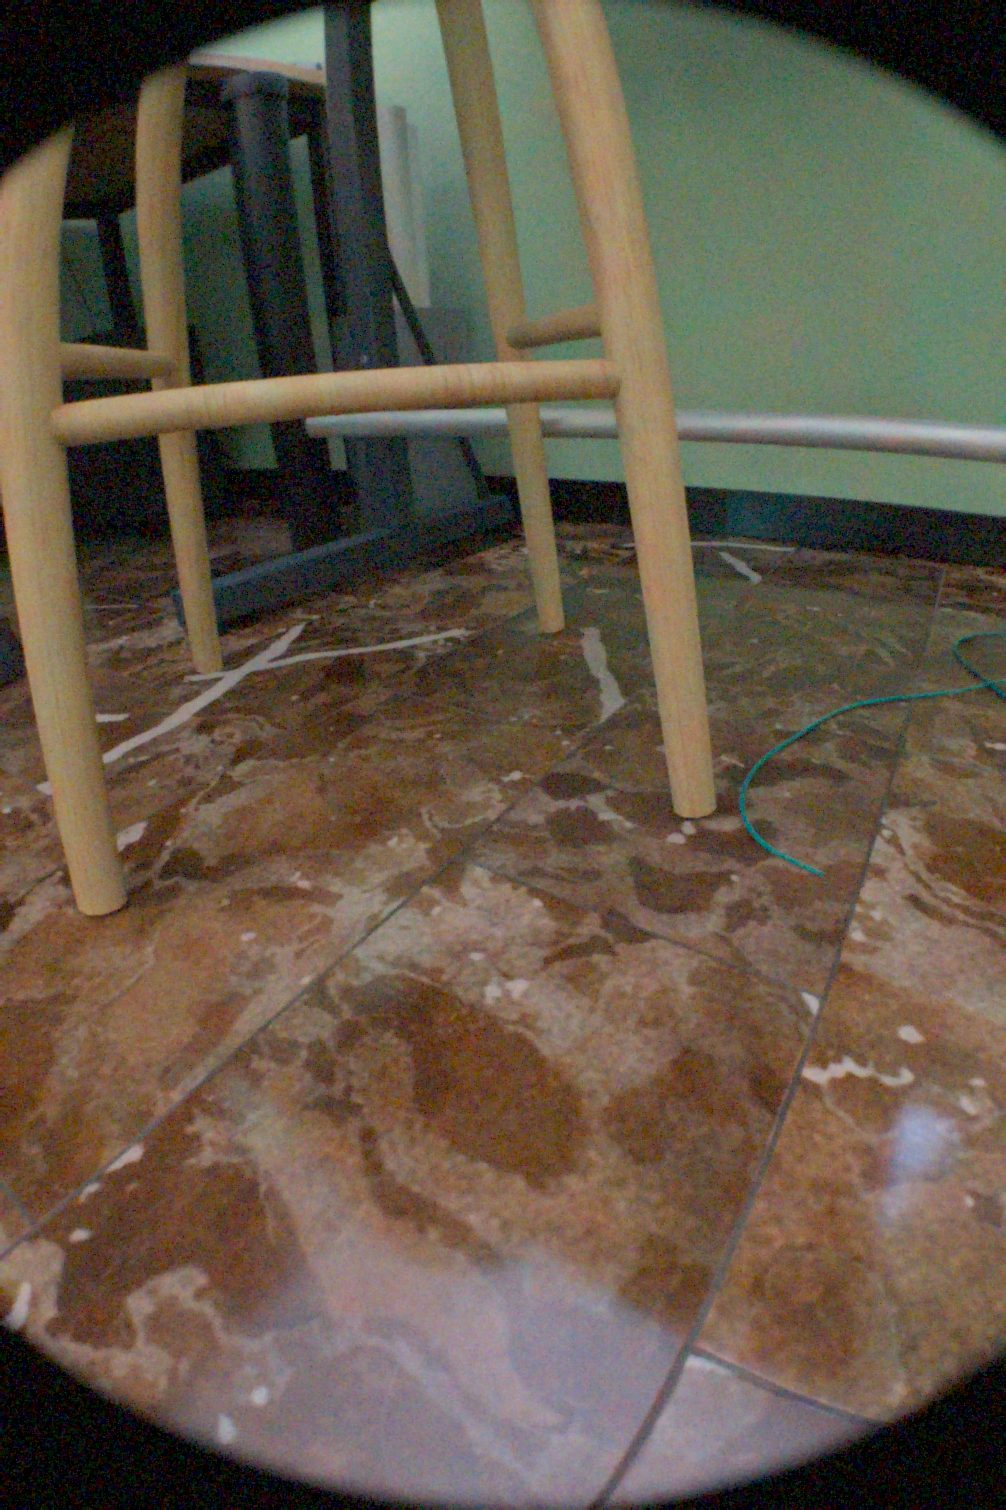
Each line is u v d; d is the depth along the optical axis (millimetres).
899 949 307
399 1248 205
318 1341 180
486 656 641
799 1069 257
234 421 281
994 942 305
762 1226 206
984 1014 270
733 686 562
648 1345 177
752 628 678
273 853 390
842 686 554
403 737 507
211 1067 267
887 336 808
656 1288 192
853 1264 192
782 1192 215
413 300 952
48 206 228
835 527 945
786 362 888
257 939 331
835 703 528
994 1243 190
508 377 294
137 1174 225
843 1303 182
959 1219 199
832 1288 186
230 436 1546
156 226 412
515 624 716
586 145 260
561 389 301
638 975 303
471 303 1088
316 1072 265
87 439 270
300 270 843
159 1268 197
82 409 263
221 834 408
